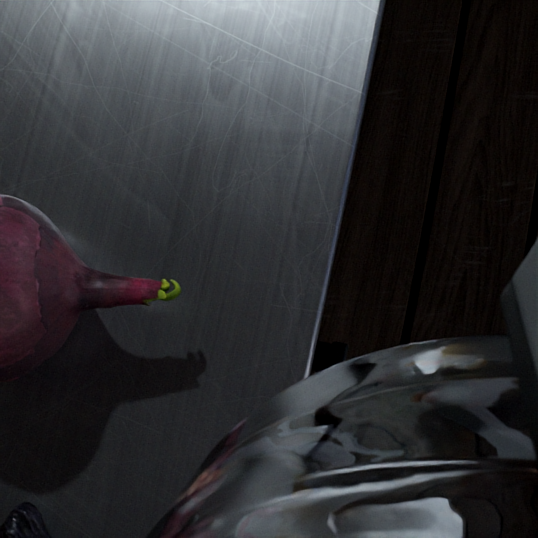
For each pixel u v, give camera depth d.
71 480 0.404
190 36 0.435
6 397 0.410
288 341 0.411
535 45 1.374
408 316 1.327
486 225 1.332
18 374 0.371
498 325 1.309
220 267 0.417
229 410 0.407
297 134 0.426
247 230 0.420
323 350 0.651
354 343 1.310
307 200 0.421
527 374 0.055
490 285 1.318
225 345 0.412
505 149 1.349
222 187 0.423
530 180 1.341
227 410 0.407
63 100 0.432
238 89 0.431
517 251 1.325
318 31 0.434
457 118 1.359
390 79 1.371
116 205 0.423
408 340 1.311
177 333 0.413
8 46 0.437
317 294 0.414
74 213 0.423
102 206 0.423
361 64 0.431
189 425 0.407
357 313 1.317
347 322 1.315
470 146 1.351
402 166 1.349
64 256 0.372
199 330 0.413
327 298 1.321
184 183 0.424
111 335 0.414
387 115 1.362
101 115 0.430
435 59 1.374
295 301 0.414
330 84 0.430
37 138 0.429
